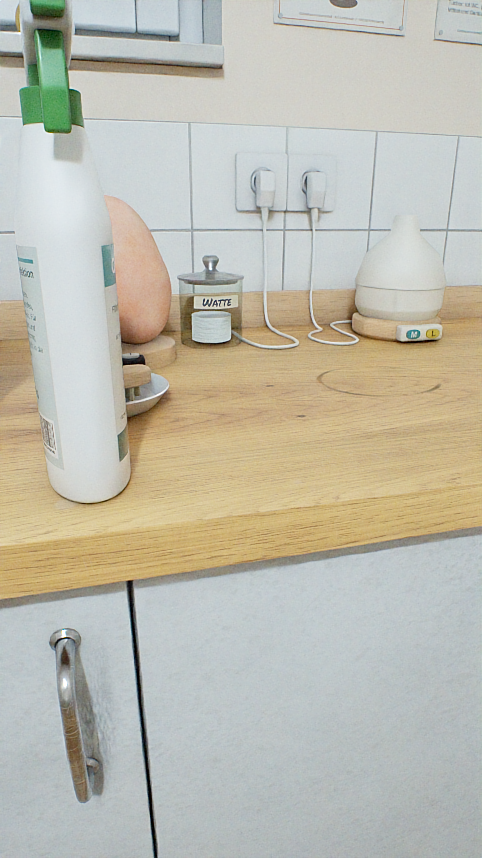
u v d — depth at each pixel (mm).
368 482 396
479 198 952
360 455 440
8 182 764
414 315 804
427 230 951
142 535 341
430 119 883
